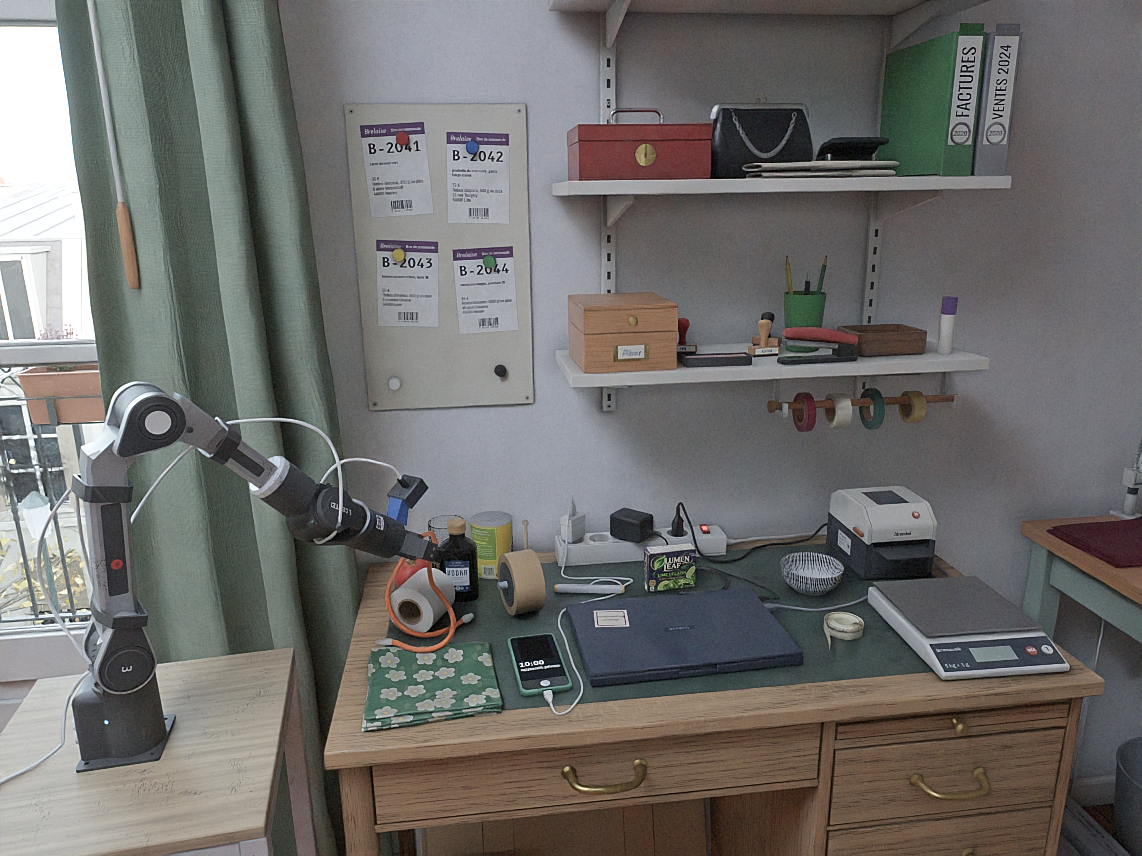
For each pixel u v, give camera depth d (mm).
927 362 1358
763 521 1664
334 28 1330
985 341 1623
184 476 1240
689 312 1530
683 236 1492
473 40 1361
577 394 1544
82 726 955
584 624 1274
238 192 1129
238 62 1132
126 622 925
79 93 1123
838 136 1480
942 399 1448
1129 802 1654
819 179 1255
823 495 1666
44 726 1038
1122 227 1597
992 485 1711
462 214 1426
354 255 1427
